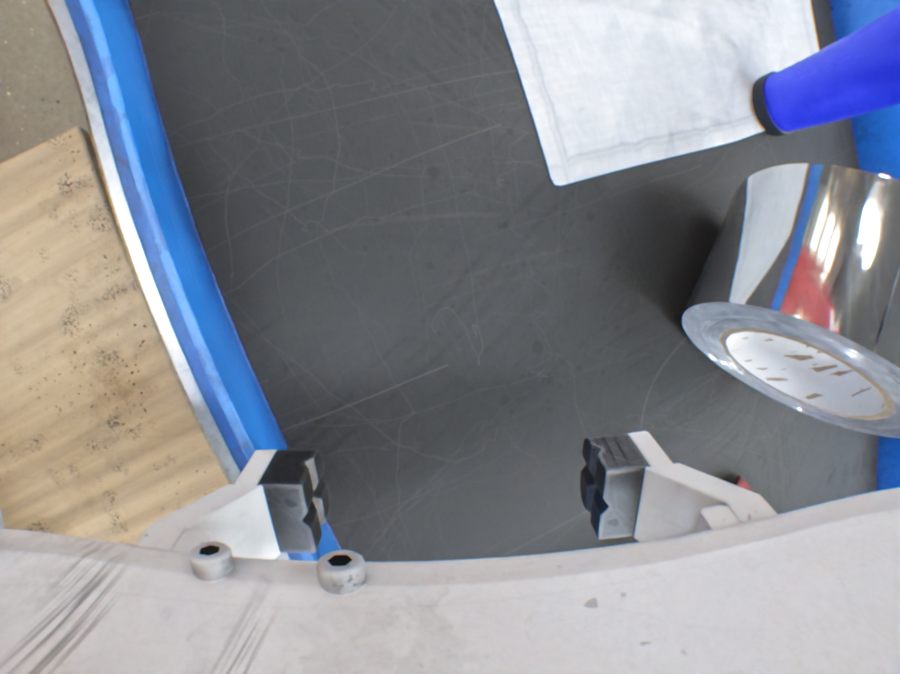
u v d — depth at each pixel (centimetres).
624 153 20.4
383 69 16.8
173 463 27.4
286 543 9.8
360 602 5.3
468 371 19.3
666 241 21.7
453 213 18.4
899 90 15.9
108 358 25.4
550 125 19.1
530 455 20.7
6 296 22.8
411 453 19.0
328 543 16.5
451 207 18.3
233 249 16.0
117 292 25.2
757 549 5.4
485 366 19.5
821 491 30.1
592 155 19.9
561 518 21.7
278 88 15.8
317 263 17.0
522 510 21.0
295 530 9.7
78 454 25.2
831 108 18.6
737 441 25.3
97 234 24.4
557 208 19.7
